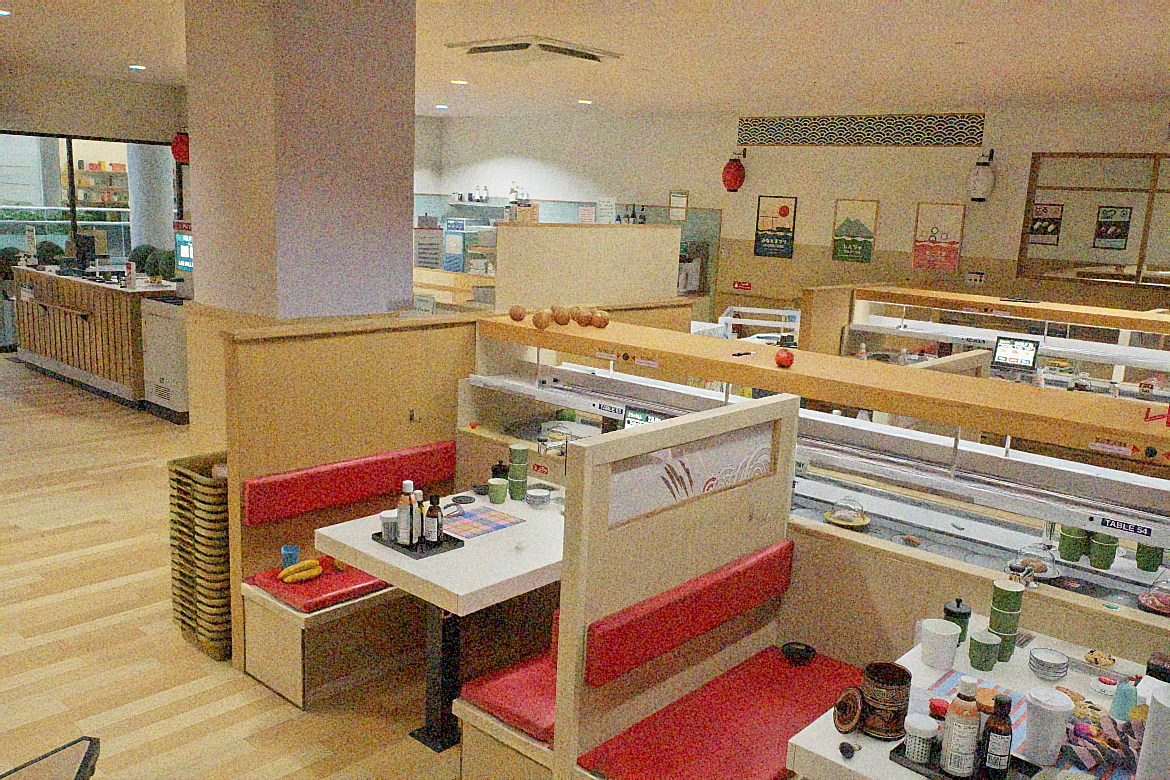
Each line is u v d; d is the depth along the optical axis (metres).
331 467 3.794
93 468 6.218
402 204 4.664
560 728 2.570
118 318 7.738
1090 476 2.935
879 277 9.664
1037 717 2.055
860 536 3.123
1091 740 2.091
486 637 4.126
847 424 3.746
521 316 4.221
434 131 13.524
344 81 4.318
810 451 3.216
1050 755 2.063
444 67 8.007
